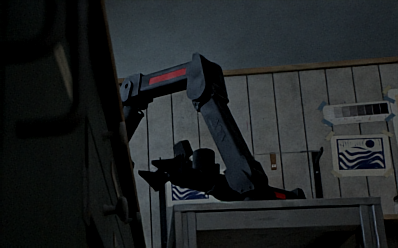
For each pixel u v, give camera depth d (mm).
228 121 1435
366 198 1184
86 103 349
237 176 1356
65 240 493
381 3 3572
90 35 728
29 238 365
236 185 1354
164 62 4115
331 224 1178
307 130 2965
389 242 2779
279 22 3727
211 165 1761
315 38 3884
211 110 1463
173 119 3067
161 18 3676
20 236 343
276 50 4001
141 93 1660
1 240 304
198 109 1493
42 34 276
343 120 2955
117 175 1063
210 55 4045
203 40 3889
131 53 4013
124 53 4012
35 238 382
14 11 355
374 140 2910
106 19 724
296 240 1398
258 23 3733
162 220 2932
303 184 2898
